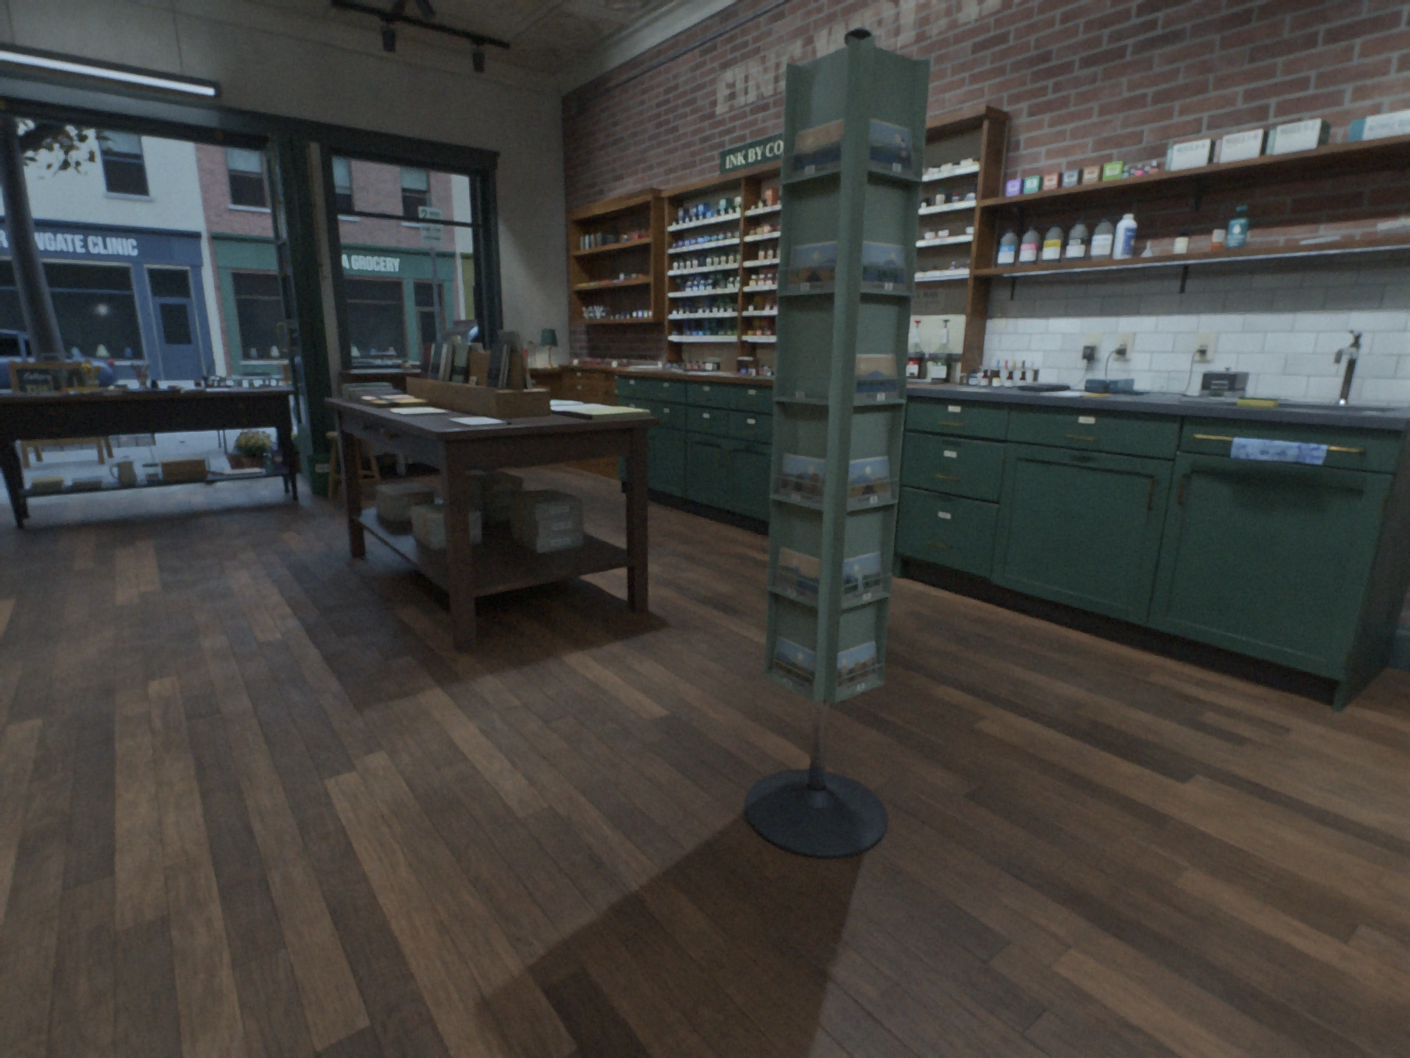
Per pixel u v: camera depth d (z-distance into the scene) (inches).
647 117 220.28
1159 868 62.75
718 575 141.25
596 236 245.88
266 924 55.87
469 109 240.34
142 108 192.25
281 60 208.23
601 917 56.91
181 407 183.82
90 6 183.20
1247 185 108.52
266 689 93.48
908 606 125.38
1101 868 62.69
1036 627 116.50
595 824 67.83
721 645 108.42
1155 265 117.02
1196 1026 48.18
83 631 111.47
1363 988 51.14
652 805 70.72
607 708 89.40
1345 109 99.00
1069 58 125.44
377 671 98.89
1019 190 130.36
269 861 62.65
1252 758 79.75
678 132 210.03
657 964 52.59
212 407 187.66
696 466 185.57
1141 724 86.77
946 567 131.76
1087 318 127.60
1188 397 111.03
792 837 65.13
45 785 73.00
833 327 54.44
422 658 103.05
